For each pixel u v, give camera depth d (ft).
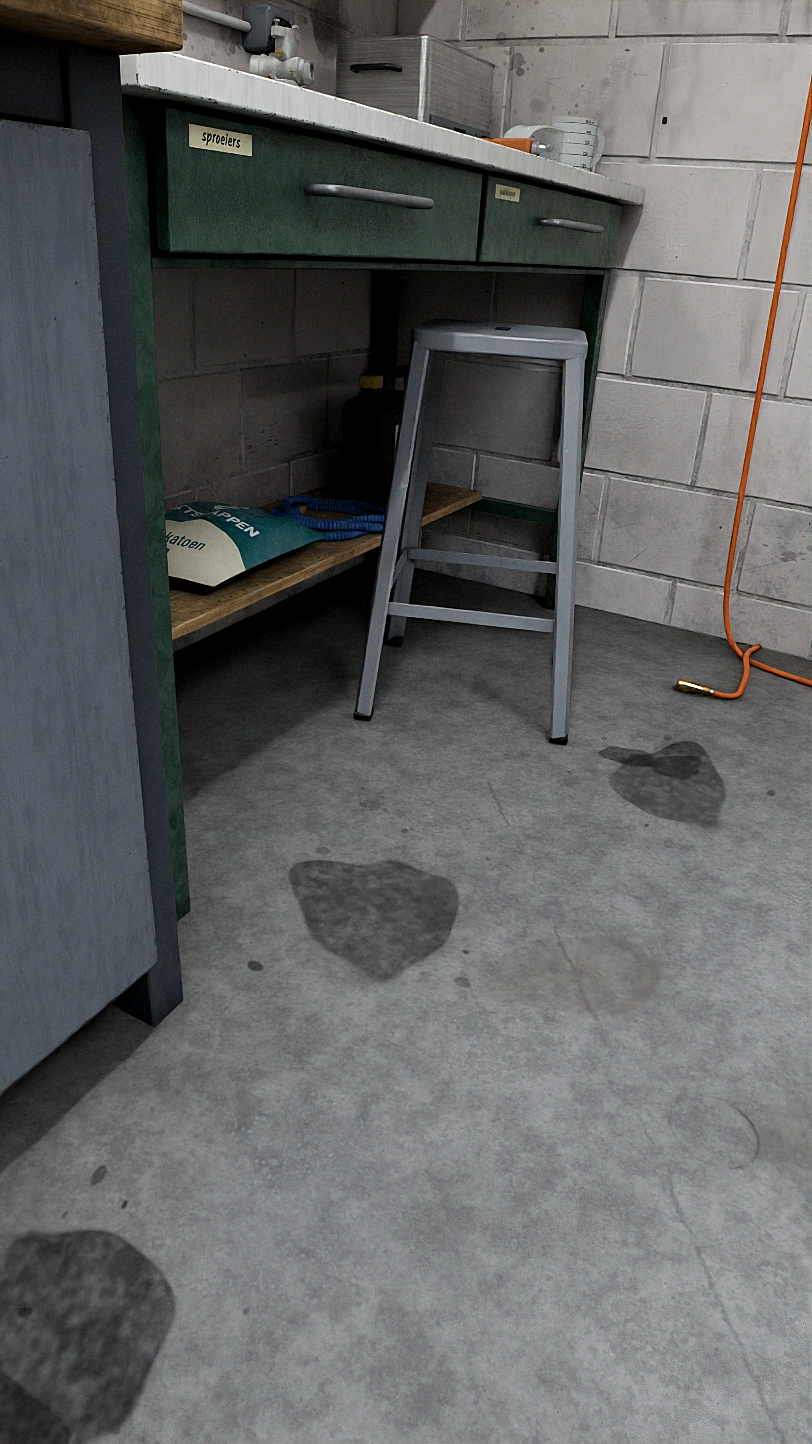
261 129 2.835
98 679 2.451
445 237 4.014
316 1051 3.206
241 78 2.590
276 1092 3.040
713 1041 3.344
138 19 1.856
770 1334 2.403
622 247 6.184
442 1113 3.004
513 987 3.542
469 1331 2.381
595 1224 2.676
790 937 3.888
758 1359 2.343
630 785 4.924
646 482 6.750
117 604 2.437
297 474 6.788
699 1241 2.640
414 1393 2.236
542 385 6.823
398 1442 2.135
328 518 6.202
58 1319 2.333
